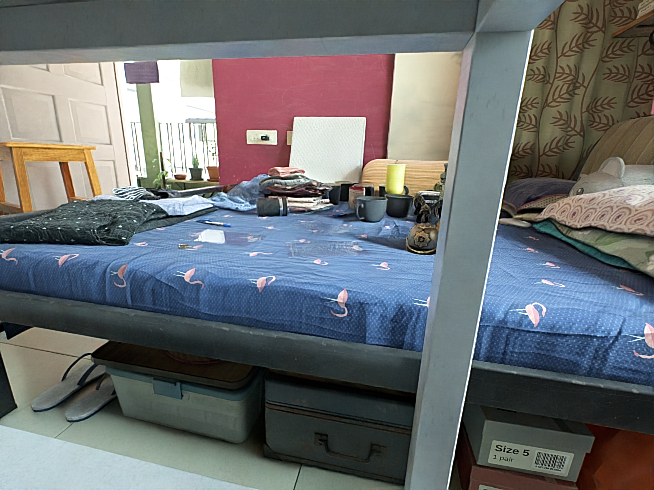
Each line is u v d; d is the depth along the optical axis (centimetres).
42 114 179.8
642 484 49.2
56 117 187.6
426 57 168.9
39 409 79.8
